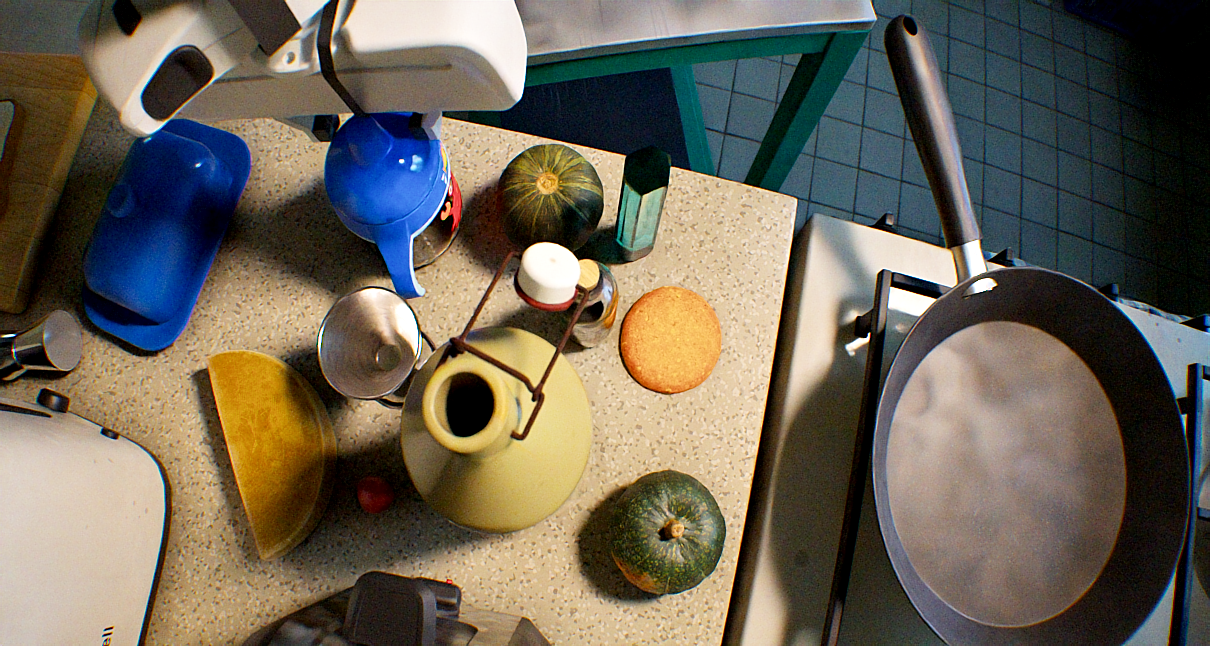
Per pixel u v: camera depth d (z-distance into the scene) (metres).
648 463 0.469
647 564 0.409
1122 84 1.552
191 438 0.470
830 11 0.567
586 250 0.499
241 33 0.242
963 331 0.448
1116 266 1.448
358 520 0.460
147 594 0.428
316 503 0.438
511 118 1.156
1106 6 1.522
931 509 0.424
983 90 1.535
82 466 0.365
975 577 0.415
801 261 0.522
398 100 0.344
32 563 0.315
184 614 0.445
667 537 0.412
